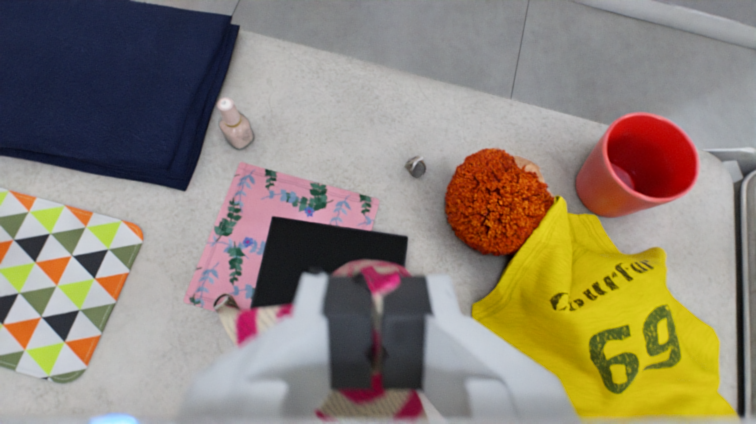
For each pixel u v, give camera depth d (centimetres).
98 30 58.1
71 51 56.8
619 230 55.3
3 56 56.0
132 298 48.9
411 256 52.5
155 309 48.7
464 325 7.8
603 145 48.0
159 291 49.4
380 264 11.6
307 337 7.6
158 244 51.1
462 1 148.1
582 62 142.8
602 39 146.6
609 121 136.0
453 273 52.2
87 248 50.2
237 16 140.3
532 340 48.9
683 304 52.9
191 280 49.9
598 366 44.1
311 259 50.9
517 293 48.7
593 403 45.1
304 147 56.4
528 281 47.4
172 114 54.4
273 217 52.4
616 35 147.5
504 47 142.8
